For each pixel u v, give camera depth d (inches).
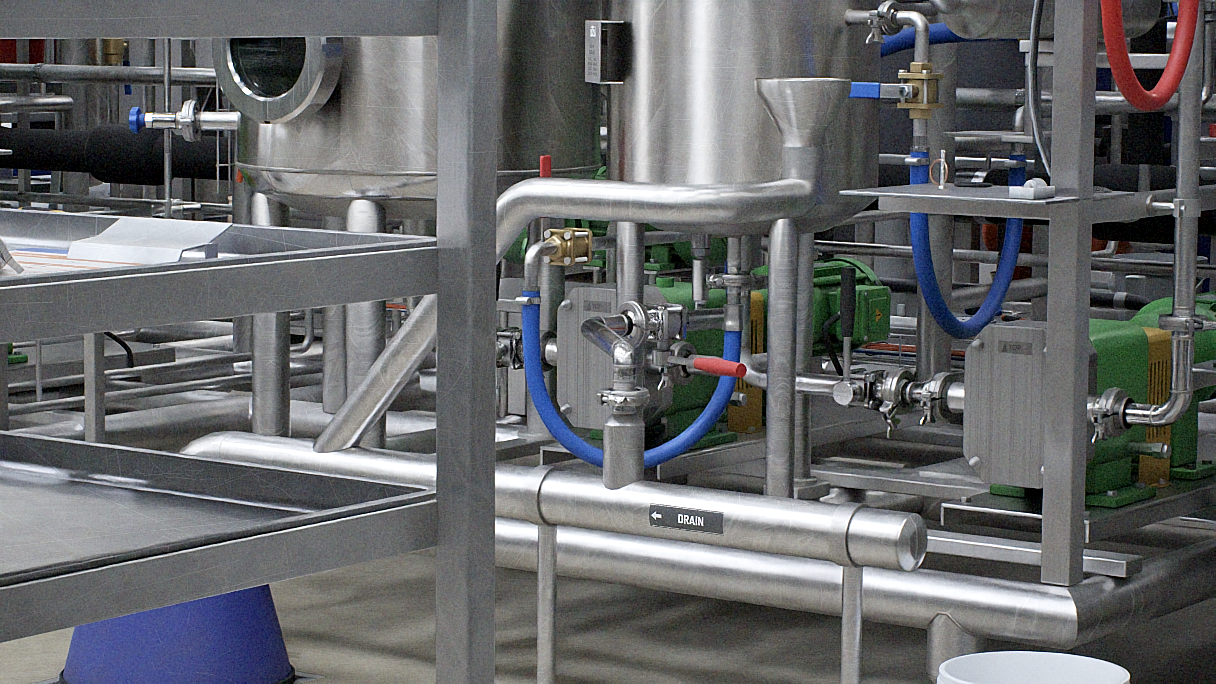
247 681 164.69
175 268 58.57
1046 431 146.42
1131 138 190.03
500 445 186.11
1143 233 199.80
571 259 163.43
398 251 63.45
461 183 63.99
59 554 62.49
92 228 71.51
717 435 178.89
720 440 178.91
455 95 63.88
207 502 69.14
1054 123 144.73
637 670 172.63
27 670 171.39
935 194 145.97
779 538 142.76
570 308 175.39
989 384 155.82
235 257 59.97
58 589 56.16
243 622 165.17
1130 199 149.27
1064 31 144.00
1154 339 163.80
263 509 68.24
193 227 67.41
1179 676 172.17
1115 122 214.63
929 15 199.66
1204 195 156.20
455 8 63.68
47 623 55.99
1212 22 182.22
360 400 158.02
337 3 61.31
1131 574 149.31
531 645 179.14
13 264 61.37
